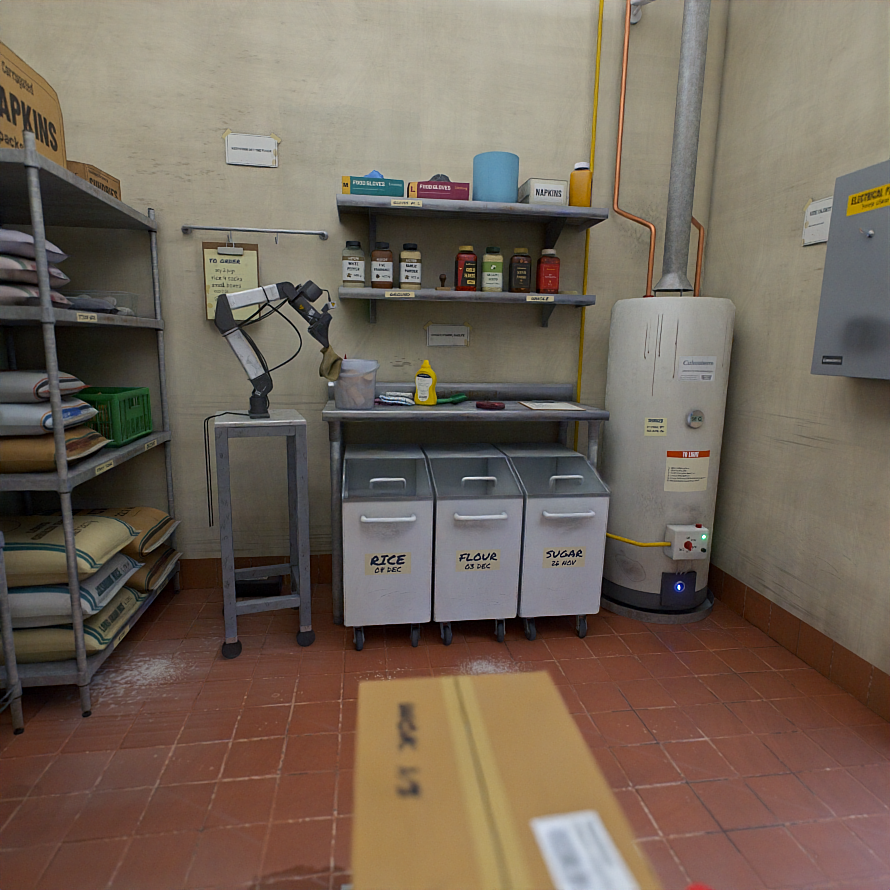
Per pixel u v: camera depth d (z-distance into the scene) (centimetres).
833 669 202.4
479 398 269.1
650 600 245.5
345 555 207.0
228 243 238.7
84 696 176.1
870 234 168.0
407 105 245.9
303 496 209.2
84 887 122.5
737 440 253.0
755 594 242.2
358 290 233.3
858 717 183.7
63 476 164.2
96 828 137.2
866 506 188.6
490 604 219.6
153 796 147.0
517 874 58.5
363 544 207.0
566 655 217.3
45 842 133.3
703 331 225.2
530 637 224.7
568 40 250.4
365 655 214.8
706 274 274.9
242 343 207.6
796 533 219.1
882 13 181.8
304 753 163.3
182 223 241.7
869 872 129.3
